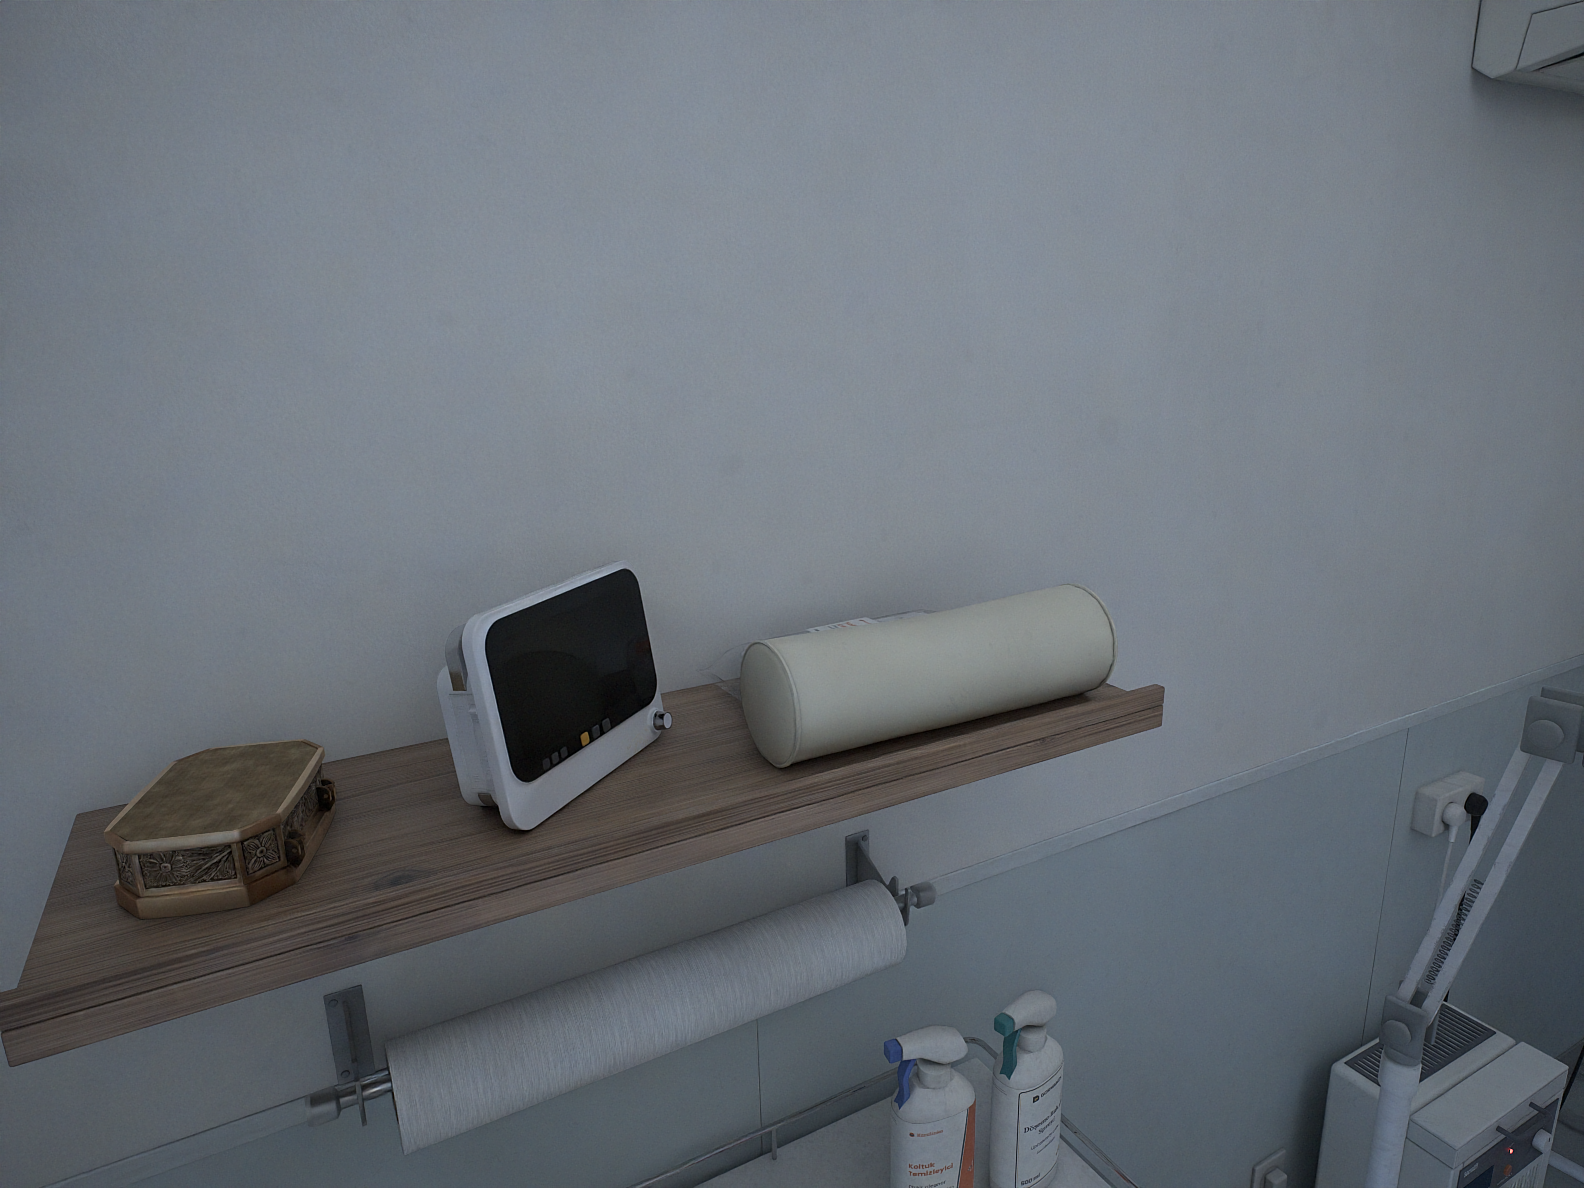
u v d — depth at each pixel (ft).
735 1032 3.644
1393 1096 3.736
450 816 2.402
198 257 2.346
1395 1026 3.618
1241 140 3.921
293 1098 2.898
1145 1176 5.200
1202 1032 5.167
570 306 2.792
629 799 2.467
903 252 3.281
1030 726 2.728
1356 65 4.150
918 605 3.636
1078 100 3.493
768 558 3.283
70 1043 1.733
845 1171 3.648
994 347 3.549
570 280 2.776
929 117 3.218
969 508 3.653
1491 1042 5.664
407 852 2.239
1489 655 5.796
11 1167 2.574
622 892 3.288
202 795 2.163
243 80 2.314
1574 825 6.892
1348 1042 5.970
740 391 3.103
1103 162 3.608
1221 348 4.124
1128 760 4.408
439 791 2.537
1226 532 4.396
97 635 2.412
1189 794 4.658
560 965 3.234
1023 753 2.737
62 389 2.275
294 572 2.595
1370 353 4.622
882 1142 3.774
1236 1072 5.418
